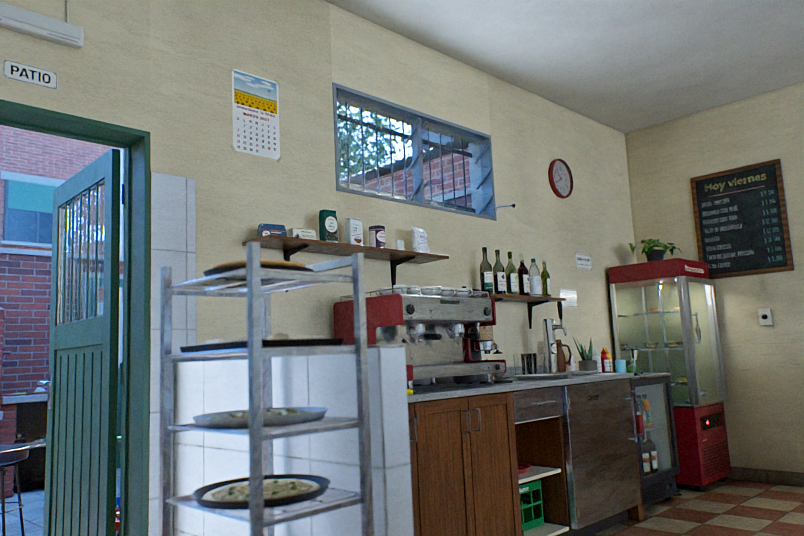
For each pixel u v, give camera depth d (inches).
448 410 116.84
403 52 156.71
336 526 75.63
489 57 170.74
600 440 150.41
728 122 212.06
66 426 122.76
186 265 110.23
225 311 114.46
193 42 116.86
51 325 132.07
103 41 105.43
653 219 227.37
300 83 132.99
